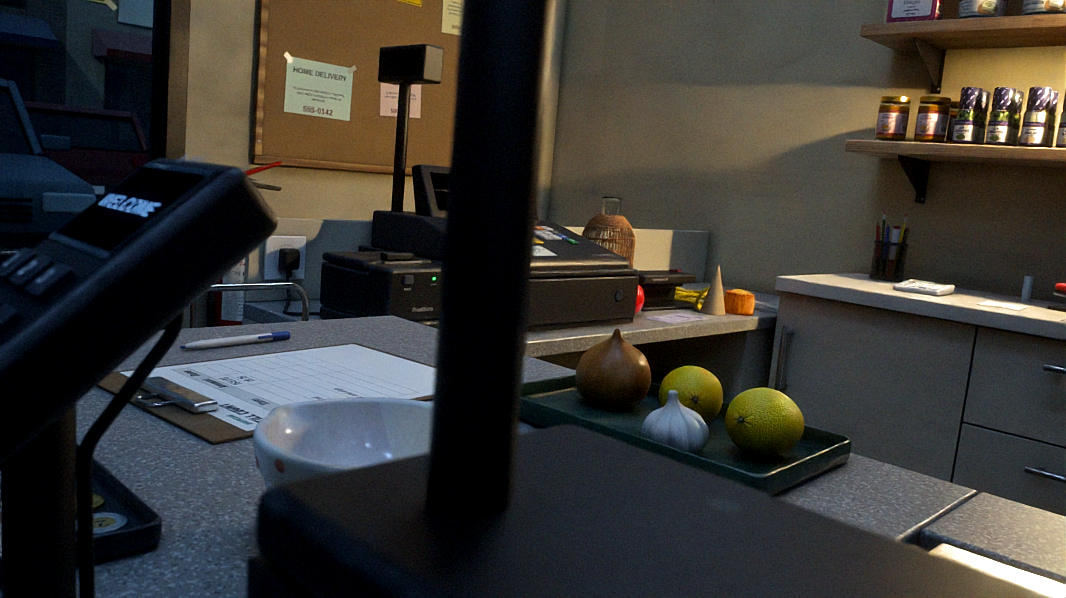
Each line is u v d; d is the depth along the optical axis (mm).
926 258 2178
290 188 2383
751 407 684
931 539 584
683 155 2697
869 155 2179
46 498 307
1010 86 2020
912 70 2182
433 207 1655
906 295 1805
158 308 297
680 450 649
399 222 1652
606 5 2895
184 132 2148
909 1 1986
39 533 308
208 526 494
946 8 2116
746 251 2551
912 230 2200
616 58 2873
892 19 2018
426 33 2608
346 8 2401
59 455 309
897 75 2210
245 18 2211
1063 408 1596
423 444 546
